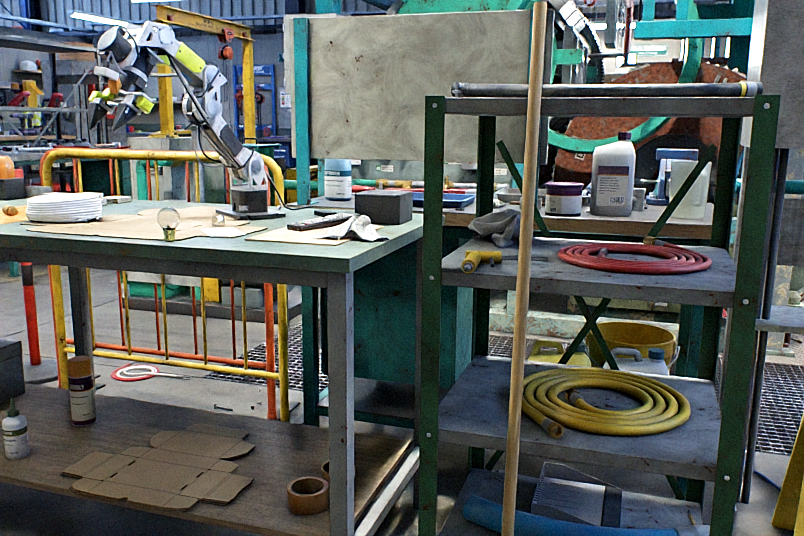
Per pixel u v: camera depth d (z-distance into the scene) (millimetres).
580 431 1559
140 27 1643
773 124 1254
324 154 2168
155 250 1491
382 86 2074
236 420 2216
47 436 2092
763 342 2082
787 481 1979
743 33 3089
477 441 1543
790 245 2162
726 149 1770
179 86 11731
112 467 1883
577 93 1438
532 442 1505
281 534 1619
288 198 5355
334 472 1492
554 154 5702
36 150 5423
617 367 1953
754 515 2119
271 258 1410
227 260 1442
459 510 1901
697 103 1289
